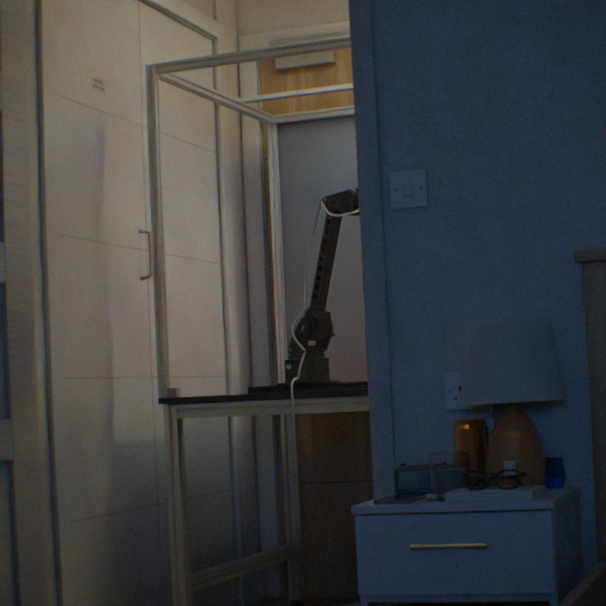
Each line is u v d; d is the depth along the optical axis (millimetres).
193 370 4745
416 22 3218
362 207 3228
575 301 3072
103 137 4221
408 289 3196
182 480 4129
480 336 2914
